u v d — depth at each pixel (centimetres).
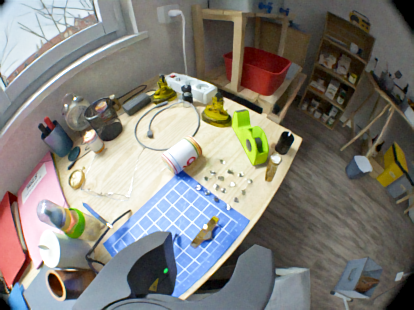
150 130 39.8
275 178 31.0
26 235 19.3
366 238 61.9
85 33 32.4
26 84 24.4
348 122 133.6
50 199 26.8
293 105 157.5
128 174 33.7
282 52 93.2
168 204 29.2
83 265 18.5
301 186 102.2
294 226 85.8
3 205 19.9
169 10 41.5
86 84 40.8
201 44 63.4
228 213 27.5
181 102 44.6
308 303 18.2
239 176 31.6
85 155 37.9
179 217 27.6
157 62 58.6
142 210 28.5
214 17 49.6
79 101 35.4
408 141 56.8
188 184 31.5
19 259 13.4
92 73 40.3
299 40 79.2
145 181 32.6
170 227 26.5
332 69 101.7
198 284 20.1
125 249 8.4
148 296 5.6
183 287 19.6
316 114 140.8
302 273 24.5
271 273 6.3
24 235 19.1
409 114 32.2
